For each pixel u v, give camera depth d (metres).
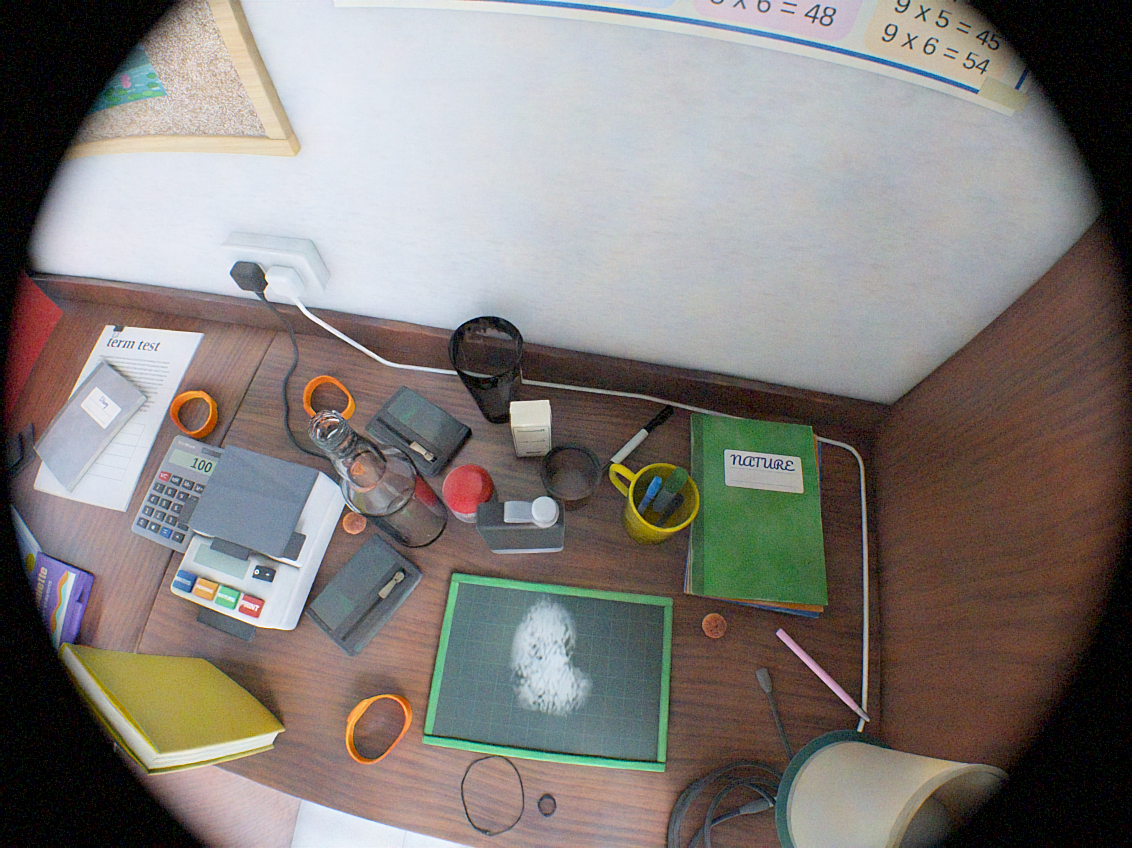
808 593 0.580
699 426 0.674
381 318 0.694
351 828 1.035
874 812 0.259
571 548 0.620
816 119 0.346
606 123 0.384
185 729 0.372
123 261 0.670
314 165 0.467
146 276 0.699
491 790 0.500
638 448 0.683
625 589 0.600
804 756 0.372
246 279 0.568
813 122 0.348
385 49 0.352
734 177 0.406
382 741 0.516
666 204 0.444
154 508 0.604
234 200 0.525
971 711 0.403
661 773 0.512
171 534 0.593
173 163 0.482
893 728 0.510
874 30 0.278
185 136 0.430
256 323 0.740
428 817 0.484
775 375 0.654
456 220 0.507
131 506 0.618
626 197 0.445
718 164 0.398
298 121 0.421
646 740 0.522
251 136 0.427
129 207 0.556
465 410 0.700
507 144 0.416
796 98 0.335
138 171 0.497
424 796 0.493
